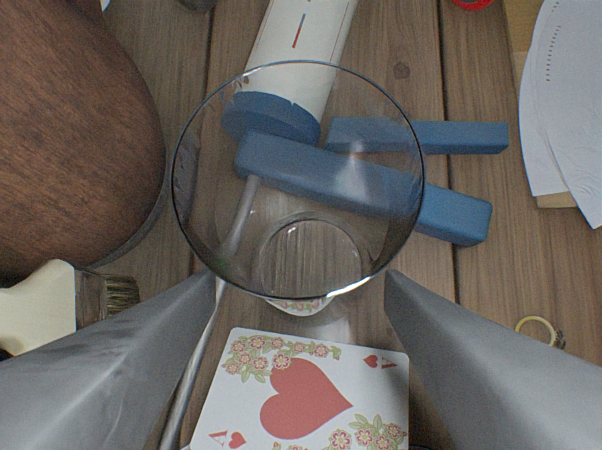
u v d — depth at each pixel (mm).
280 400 202
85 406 53
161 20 302
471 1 277
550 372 60
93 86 172
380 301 252
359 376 212
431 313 90
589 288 250
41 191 164
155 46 298
